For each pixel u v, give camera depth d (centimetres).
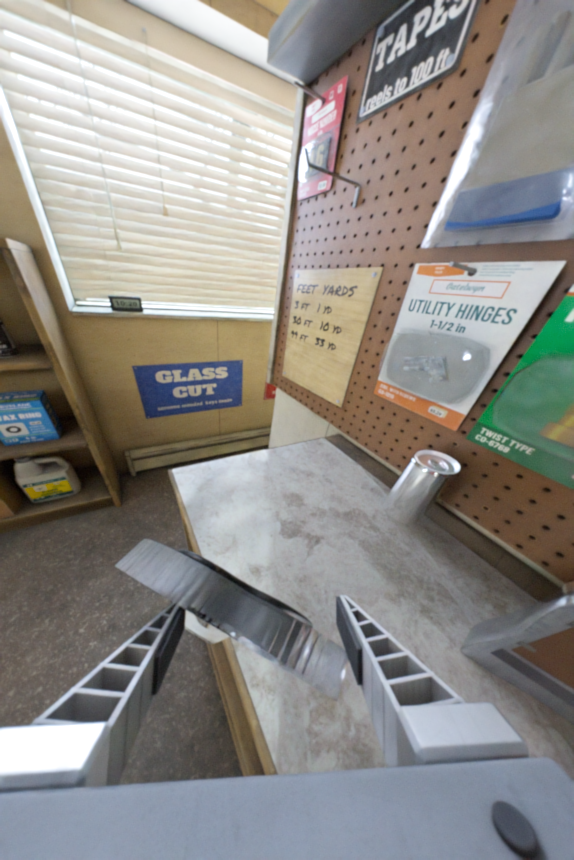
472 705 7.3
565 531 27.5
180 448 149.8
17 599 89.1
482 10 24.3
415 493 33.1
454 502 37.2
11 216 76.5
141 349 113.9
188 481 41.0
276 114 98.7
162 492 138.8
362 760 18.0
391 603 27.3
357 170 38.8
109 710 7.8
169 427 144.5
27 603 88.4
